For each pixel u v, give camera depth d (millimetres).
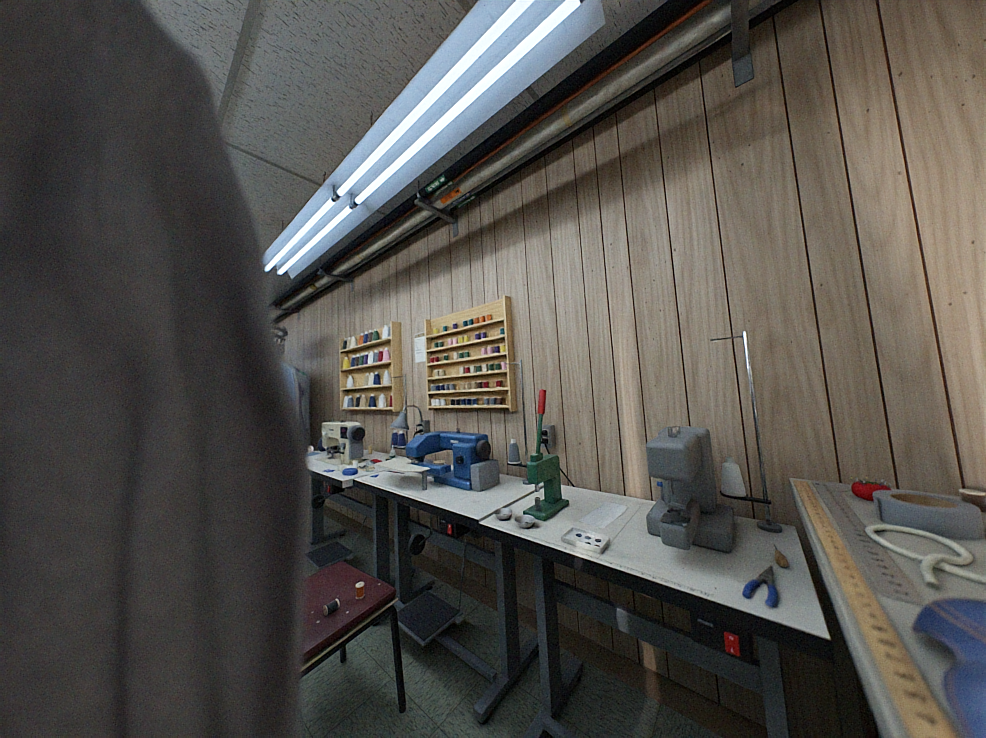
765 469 988
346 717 1158
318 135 1455
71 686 124
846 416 879
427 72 952
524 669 1318
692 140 1147
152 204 166
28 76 149
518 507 1169
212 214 192
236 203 193
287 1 959
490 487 1427
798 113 963
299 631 211
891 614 393
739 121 1058
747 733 994
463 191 1727
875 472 842
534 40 835
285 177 1716
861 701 845
